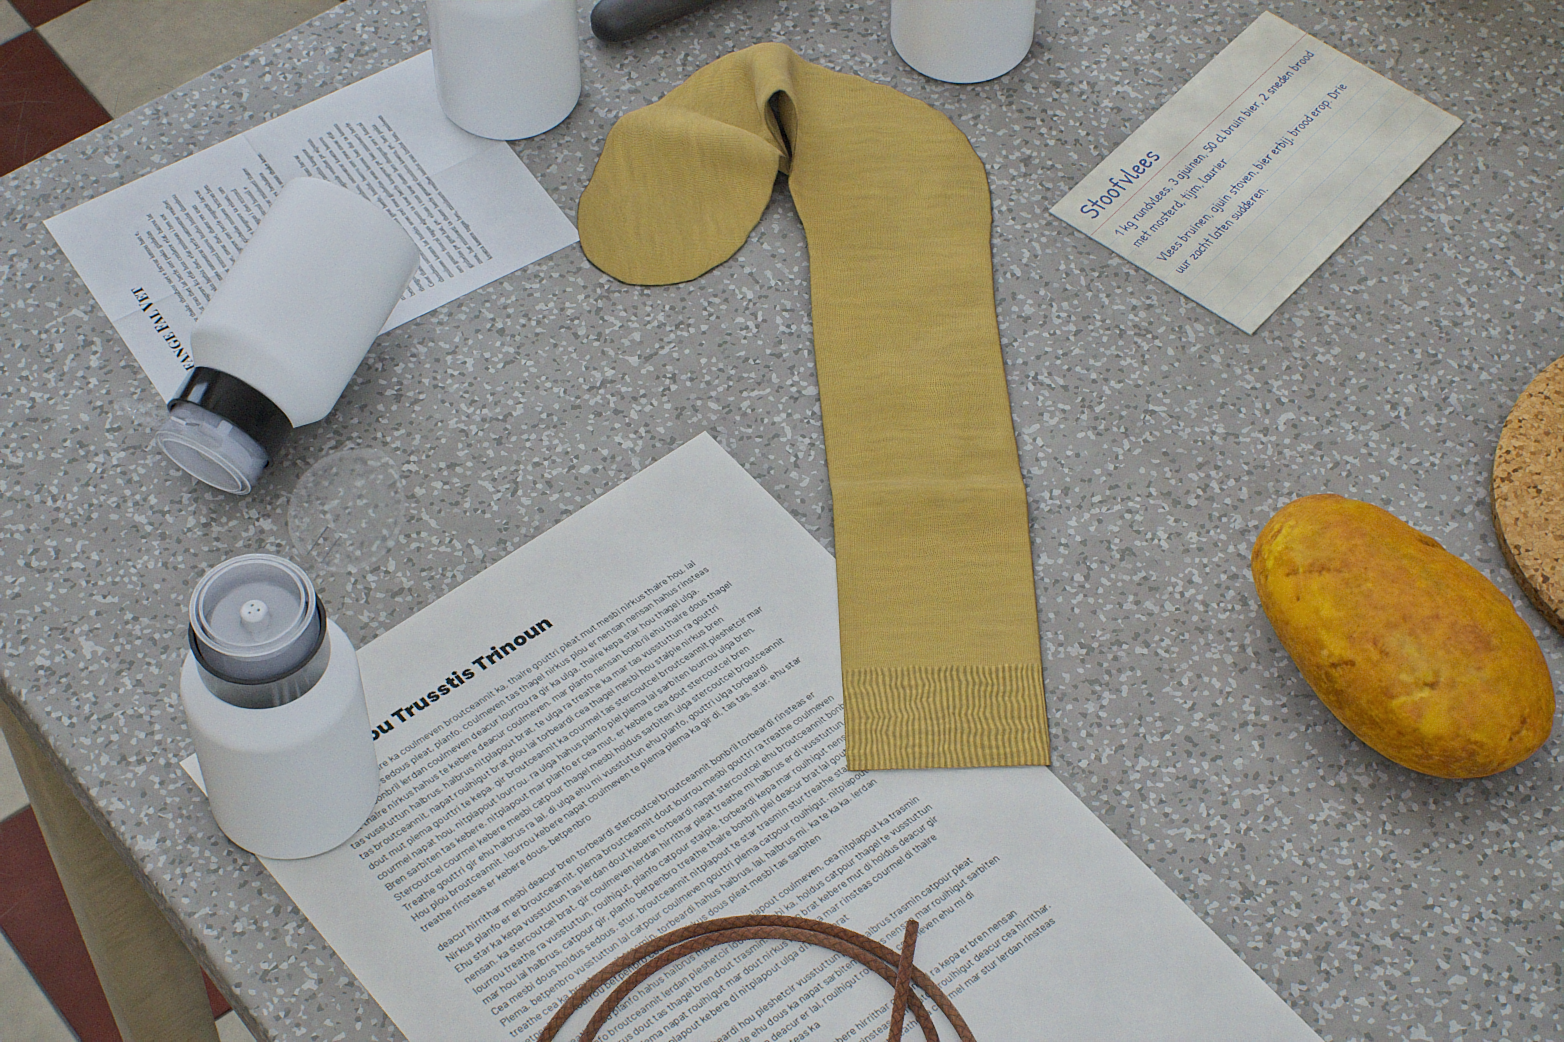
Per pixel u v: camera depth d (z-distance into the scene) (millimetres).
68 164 1329
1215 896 1123
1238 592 1199
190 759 1157
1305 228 1304
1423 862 1130
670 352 1268
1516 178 1321
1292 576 1138
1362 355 1266
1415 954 1109
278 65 1362
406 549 1212
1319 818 1141
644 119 1323
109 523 1220
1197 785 1149
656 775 1152
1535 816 1141
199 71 2445
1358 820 1141
